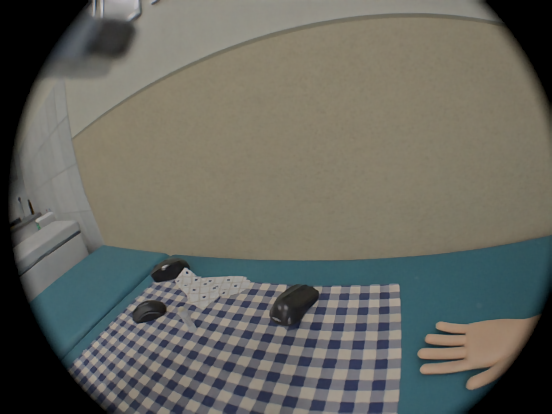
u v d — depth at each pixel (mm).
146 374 304
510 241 462
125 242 930
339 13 414
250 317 441
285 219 637
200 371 320
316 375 295
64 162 926
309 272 549
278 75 507
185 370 321
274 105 537
